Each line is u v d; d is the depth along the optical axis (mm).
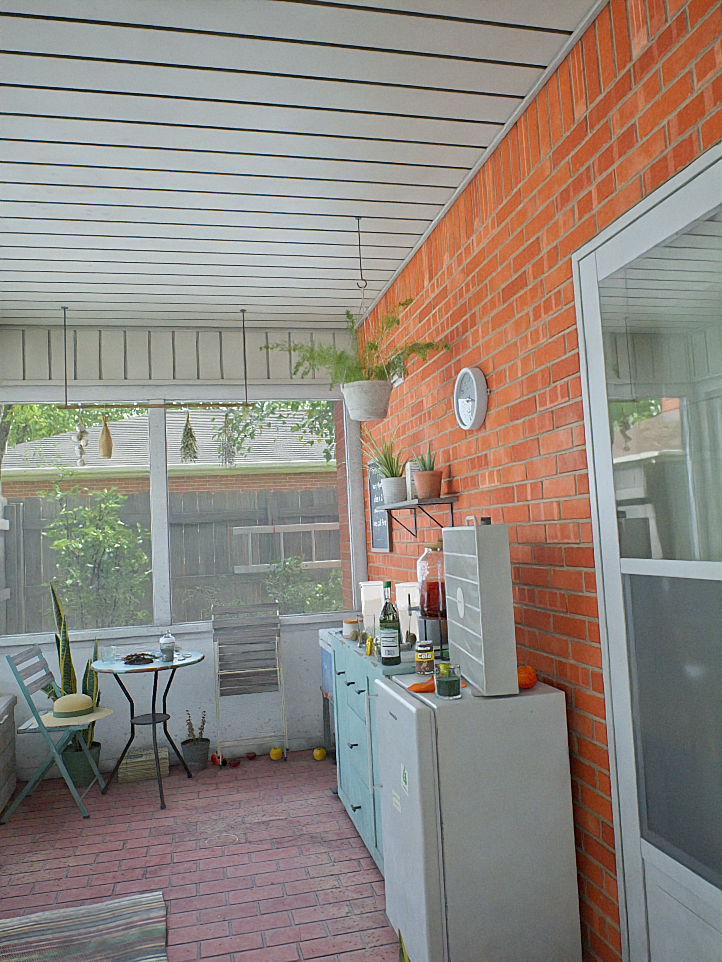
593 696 2038
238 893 2714
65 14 1808
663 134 1657
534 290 2309
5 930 2496
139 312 4214
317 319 4538
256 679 4386
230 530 6896
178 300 4041
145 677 4344
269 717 4485
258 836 3227
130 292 3869
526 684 2164
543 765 2097
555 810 2093
